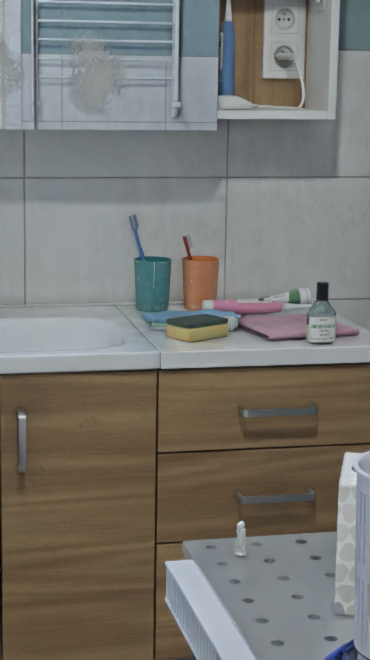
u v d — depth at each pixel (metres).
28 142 2.601
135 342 2.329
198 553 1.462
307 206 2.743
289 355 2.303
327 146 2.729
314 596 1.349
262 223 2.729
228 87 2.562
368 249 2.788
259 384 2.312
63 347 2.543
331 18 2.528
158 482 2.306
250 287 2.749
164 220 2.685
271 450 2.339
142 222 2.677
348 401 2.353
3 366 2.202
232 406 2.309
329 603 1.332
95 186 2.644
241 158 2.695
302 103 2.565
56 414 2.246
